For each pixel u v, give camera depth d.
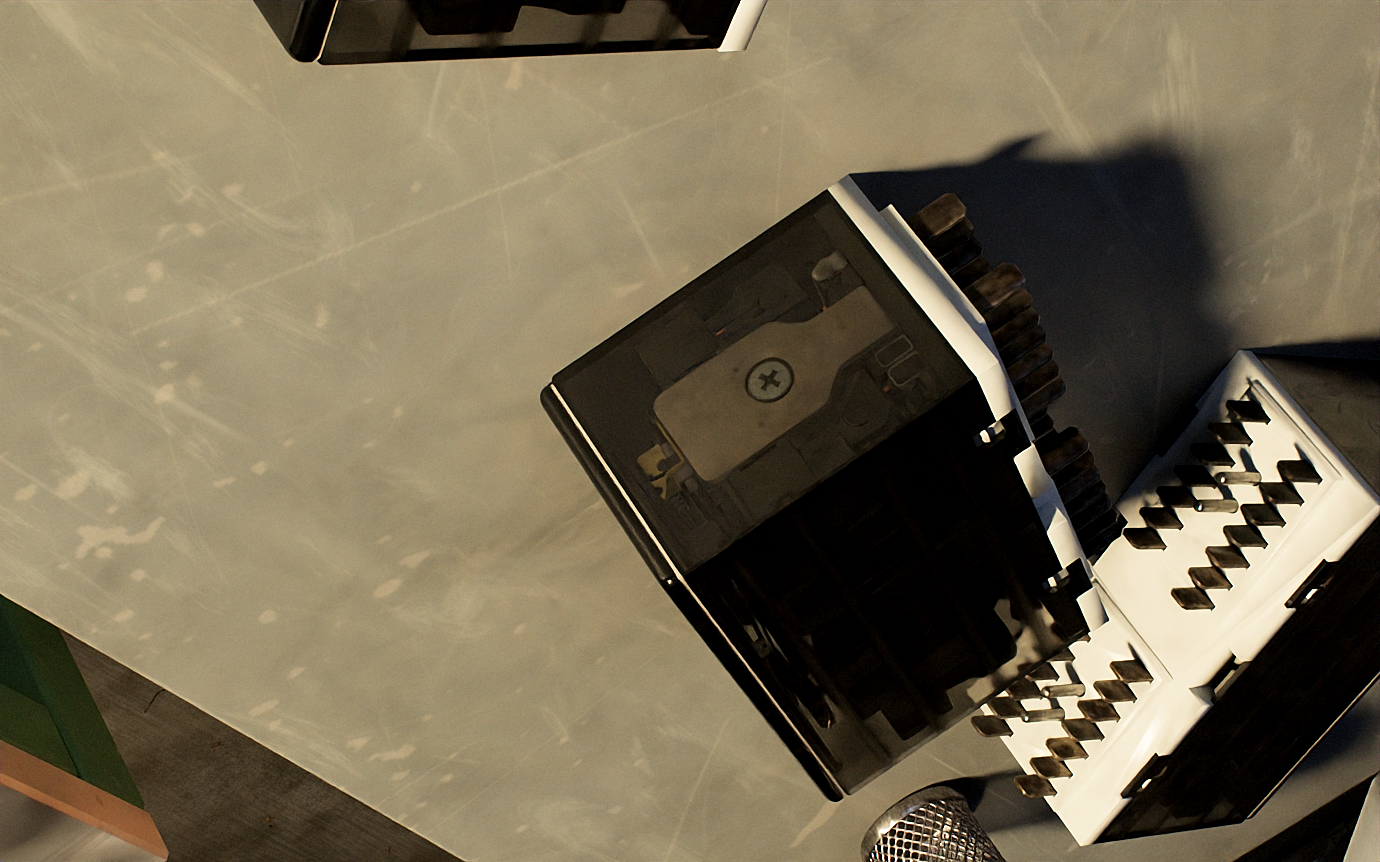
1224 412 0.488
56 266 0.322
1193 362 0.481
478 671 0.436
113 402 0.345
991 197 0.411
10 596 0.363
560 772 0.474
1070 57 0.395
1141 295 0.455
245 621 0.394
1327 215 0.467
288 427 0.366
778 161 0.378
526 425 0.394
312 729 0.424
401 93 0.330
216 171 0.324
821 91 0.371
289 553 0.387
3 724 0.640
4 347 0.328
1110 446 0.489
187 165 0.321
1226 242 0.456
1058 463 0.419
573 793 0.482
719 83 0.359
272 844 2.334
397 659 0.422
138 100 0.309
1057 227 0.427
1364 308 0.499
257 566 0.386
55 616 0.371
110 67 0.304
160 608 0.381
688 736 0.489
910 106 0.384
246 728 0.415
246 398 0.357
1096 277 0.444
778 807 0.529
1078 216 0.427
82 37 0.298
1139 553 0.502
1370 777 0.688
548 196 0.358
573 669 0.451
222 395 0.355
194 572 0.379
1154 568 0.499
